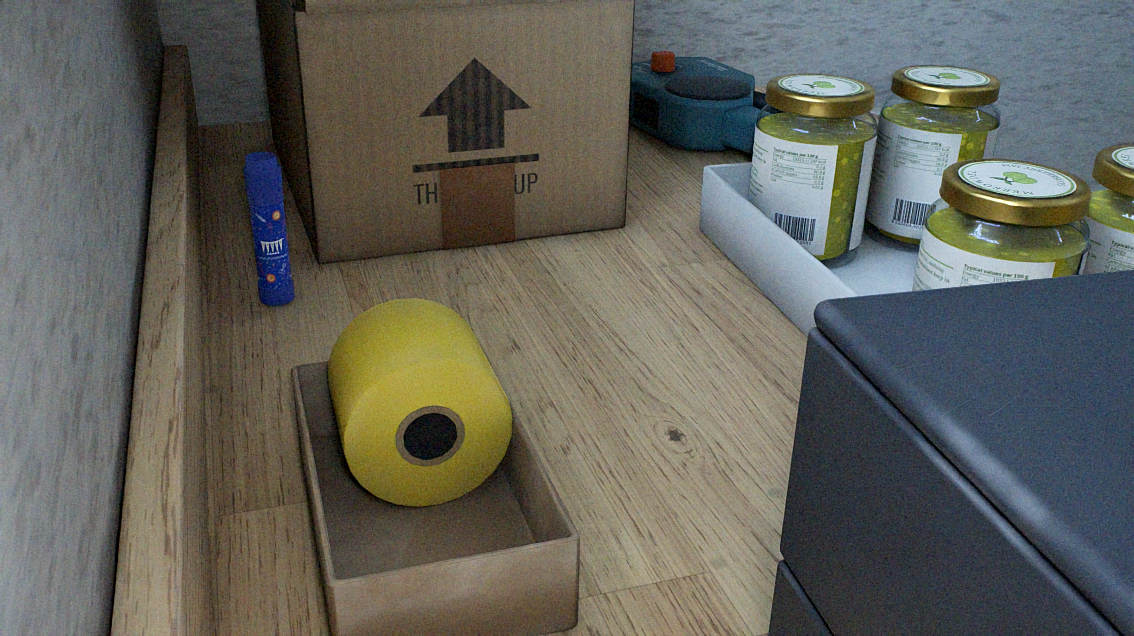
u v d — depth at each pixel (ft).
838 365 0.804
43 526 0.770
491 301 2.017
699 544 1.375
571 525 1.196
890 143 2.173
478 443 1.400
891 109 2.254
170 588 0.949
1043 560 0.594
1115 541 0.567
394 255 2.208
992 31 3.898
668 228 2.364
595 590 1.293
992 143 2.138
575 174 2.259
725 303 2.022
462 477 1.416
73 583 0.850
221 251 2.215
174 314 1.438
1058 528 0.580
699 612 1.261
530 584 1.181
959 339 0.775
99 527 1.002
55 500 0.822
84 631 0.869
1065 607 0.572
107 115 1.492
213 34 3.097
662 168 2.738
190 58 3.106
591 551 1.359
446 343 1.379
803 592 0.917
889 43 3.789
